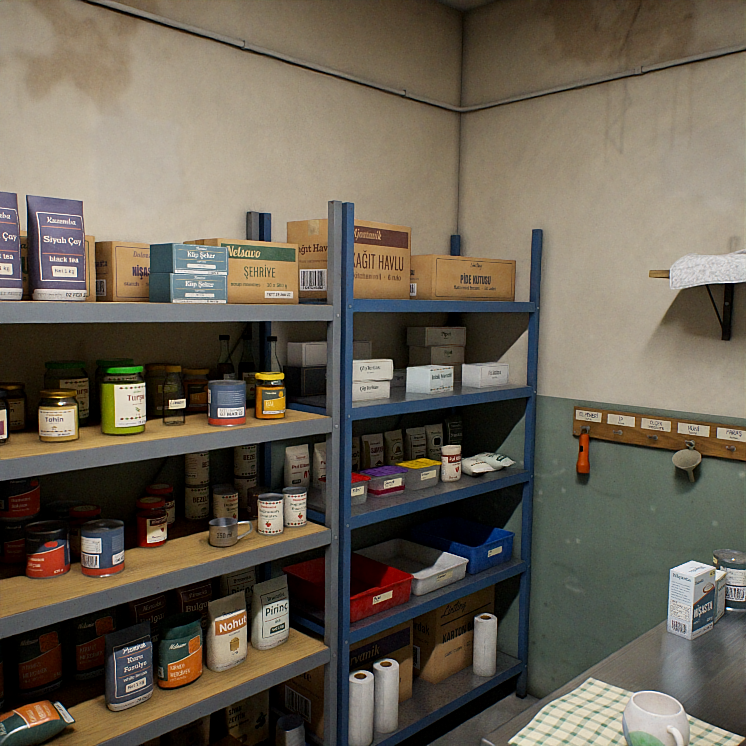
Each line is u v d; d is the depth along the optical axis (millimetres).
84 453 1691
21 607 1648
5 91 1925
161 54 2213
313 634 2590
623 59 2653
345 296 2212
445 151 3131
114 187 2144
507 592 3152
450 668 2914
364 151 2810
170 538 2133
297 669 2195
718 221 2455
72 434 1766
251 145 2457
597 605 2854
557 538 2962
